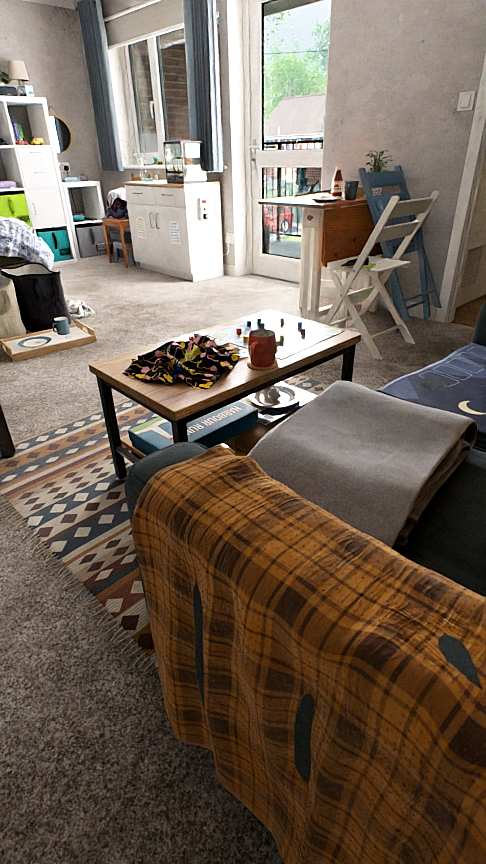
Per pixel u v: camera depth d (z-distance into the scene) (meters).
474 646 0.413
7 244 3.168
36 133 4.680
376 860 0.495
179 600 0.660
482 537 0.755
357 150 3.091
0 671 1.046
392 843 0.468
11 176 4.644
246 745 0.680
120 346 2.828
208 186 3.970
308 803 0.592
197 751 0.897
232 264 4.343
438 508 0.815
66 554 1.347
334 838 0.543
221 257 4.333
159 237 4.315
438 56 2.569
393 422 0.887
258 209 4.101
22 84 4.566
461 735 0.359
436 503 0.826
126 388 1.311
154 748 0.903
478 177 2.664
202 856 0.763
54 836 0.789
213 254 4.259
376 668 0.406
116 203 4.648
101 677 1.029
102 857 0.764
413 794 0.417
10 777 0.866
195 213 3.977
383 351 2.668
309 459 0.805
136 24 4.146
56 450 1.825
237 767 0.719
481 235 3.198
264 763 0.659
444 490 0.855
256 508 0.583
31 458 1.780
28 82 4.593
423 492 0.773
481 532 0.764
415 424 0.870
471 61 2.471
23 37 4.441
